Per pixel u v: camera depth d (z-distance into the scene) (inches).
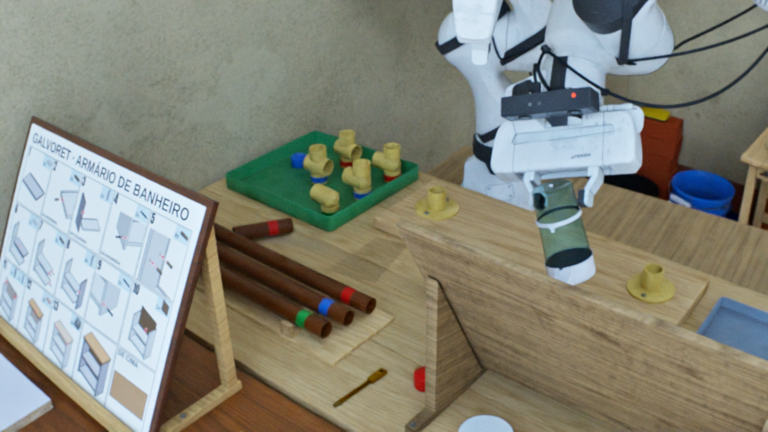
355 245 53.60
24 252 43.96
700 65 114.30
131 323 37.93
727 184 107.57
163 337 36.57
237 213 57.39
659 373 30.15
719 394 28.50
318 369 42.93
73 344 40.52
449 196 57.37
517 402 40.49
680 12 112.94
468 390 41.38
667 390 30.97
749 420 28.70
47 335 41.98
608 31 38.82
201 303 48.07
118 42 51.07
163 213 37.28
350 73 70.83
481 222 54.25
